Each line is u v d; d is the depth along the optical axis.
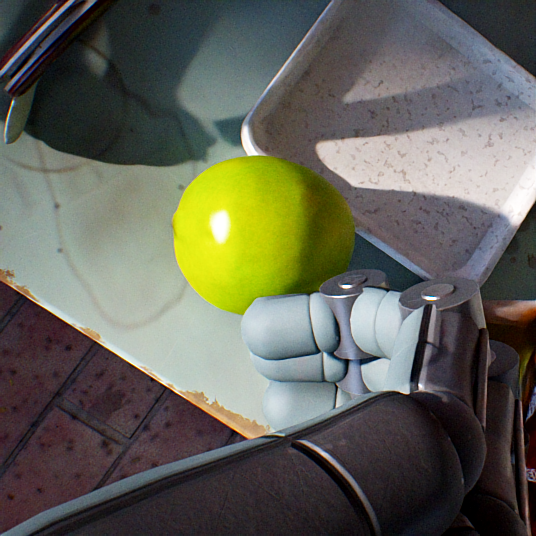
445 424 0.138
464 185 0.437
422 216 0.428
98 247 0.384
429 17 0.436
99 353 1.177
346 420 0.132
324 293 0.196
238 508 0.117
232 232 0.338
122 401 1.181
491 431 0.179
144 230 0.390
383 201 0.423
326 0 0.426
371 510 0.124
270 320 0.195
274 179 0.350
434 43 0.438
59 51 0.334
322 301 0.196
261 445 0.127
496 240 0.435
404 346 0.164
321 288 0.199
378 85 0.427
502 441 0.179
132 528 0.111
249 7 0.414
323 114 0.417
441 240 0.431
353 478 0.124
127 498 0.115
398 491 0.127
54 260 0.378
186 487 0.118
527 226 0.450
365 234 0.409
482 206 0.439
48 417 1.151
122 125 0.391
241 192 0.342
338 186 0.416
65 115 0.384
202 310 0.396
